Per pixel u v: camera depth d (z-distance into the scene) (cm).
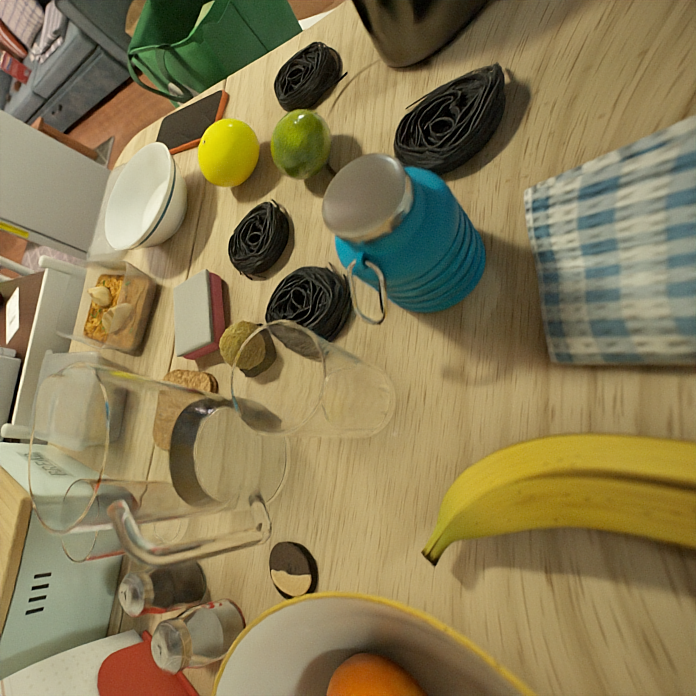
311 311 35.2
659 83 25.3
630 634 21.4
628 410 22.0
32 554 41.0
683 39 25.6
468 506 22.6
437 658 23.6
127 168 58.2
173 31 90.7
